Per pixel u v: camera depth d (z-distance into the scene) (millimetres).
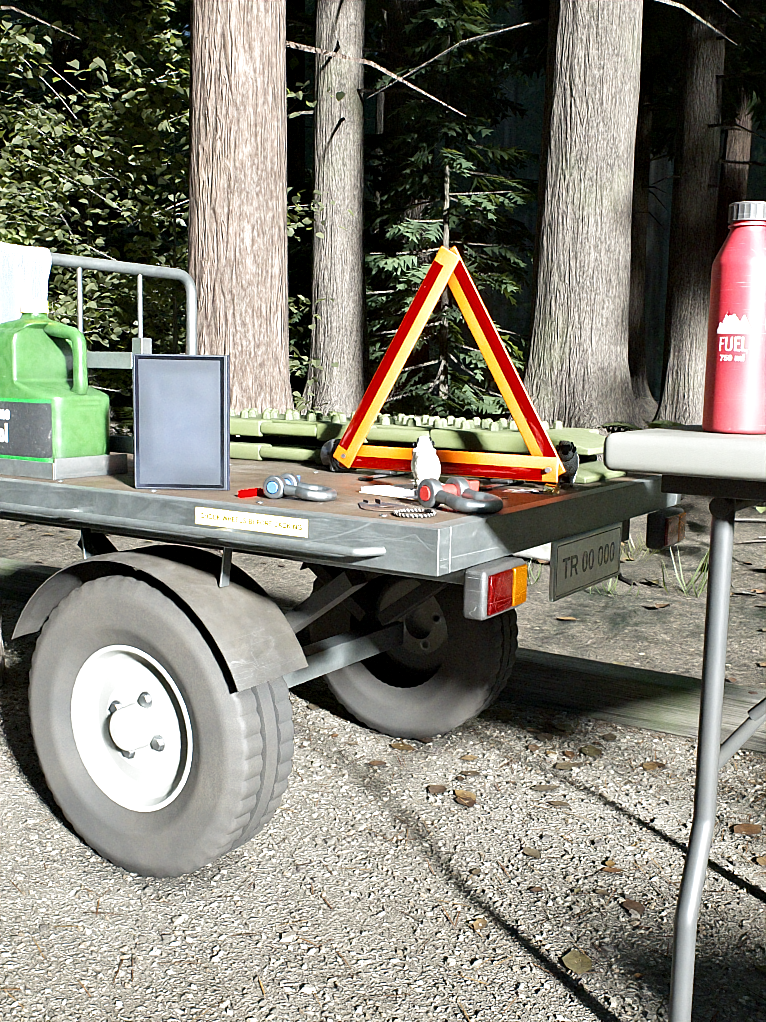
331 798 2034
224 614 1570
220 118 5016
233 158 5026
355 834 1879
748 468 1076
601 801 2046
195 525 1523
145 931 1544
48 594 1780
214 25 4972
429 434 1987
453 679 2257
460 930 1564
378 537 1354
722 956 1505
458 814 1972
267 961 1472
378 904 1635
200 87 5049
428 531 1312
